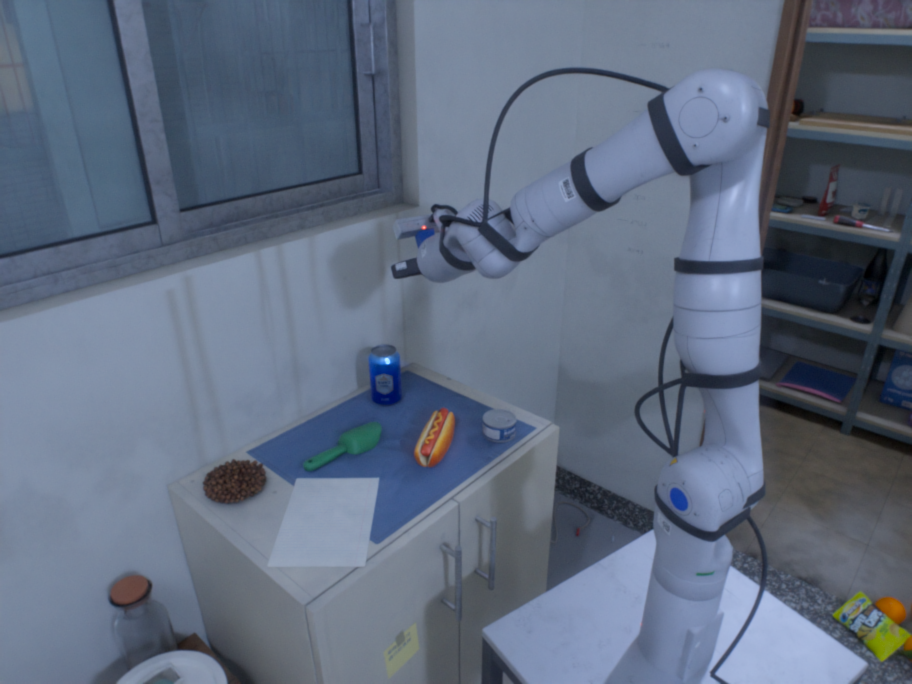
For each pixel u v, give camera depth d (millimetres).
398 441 1247
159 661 1078
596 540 2052
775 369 2888
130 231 1013
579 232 1901
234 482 1109
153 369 1050
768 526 2143
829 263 2761
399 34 1283
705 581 772
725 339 674
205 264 1068
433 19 1284
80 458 999
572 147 1808
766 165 1502
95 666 1125
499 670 945
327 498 1095
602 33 1649
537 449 1253
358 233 1302
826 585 1910
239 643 1164
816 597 1869
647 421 1967
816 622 1789
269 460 1193
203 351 1112
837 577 1937
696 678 847
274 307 1199
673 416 1899
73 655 1086
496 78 1480
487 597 1279
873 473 2394
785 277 2626
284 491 1114
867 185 2615
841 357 2911
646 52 1592
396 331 1475
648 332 1860
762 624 923
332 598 906
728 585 990
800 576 1943
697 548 745
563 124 1741
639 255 1796
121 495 1071
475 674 1345
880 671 1645
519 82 1547
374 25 1279
